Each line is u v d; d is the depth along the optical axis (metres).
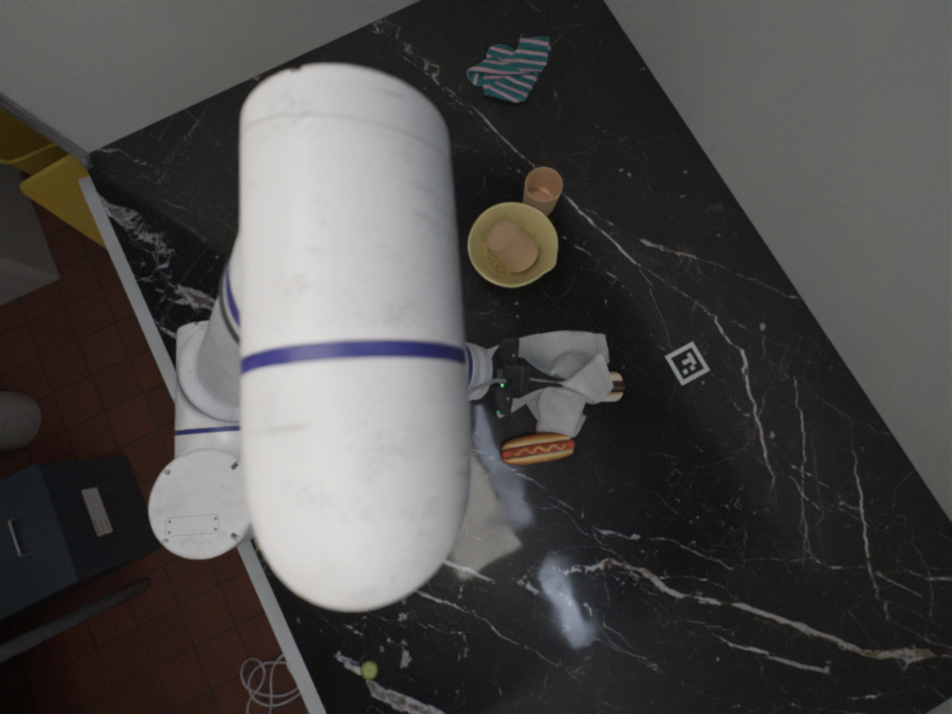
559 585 0.907
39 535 1.323
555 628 0.895
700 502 0.932
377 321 0.199
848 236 0.831
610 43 1.094
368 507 0.186
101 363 1.768
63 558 1.313
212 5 0.896
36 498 1.338
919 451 0.914
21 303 1.804
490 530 0.922
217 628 1.624
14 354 1.773
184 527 0.640
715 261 1.011
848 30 0.674
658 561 0.914
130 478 1.670
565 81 1.078
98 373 1.762
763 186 0.948
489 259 0.993
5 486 1.343
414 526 0.195
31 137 1.684
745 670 0.884
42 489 1.342
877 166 0.728
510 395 0.809
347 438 0.186
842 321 0.932
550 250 0.951
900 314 0.812
